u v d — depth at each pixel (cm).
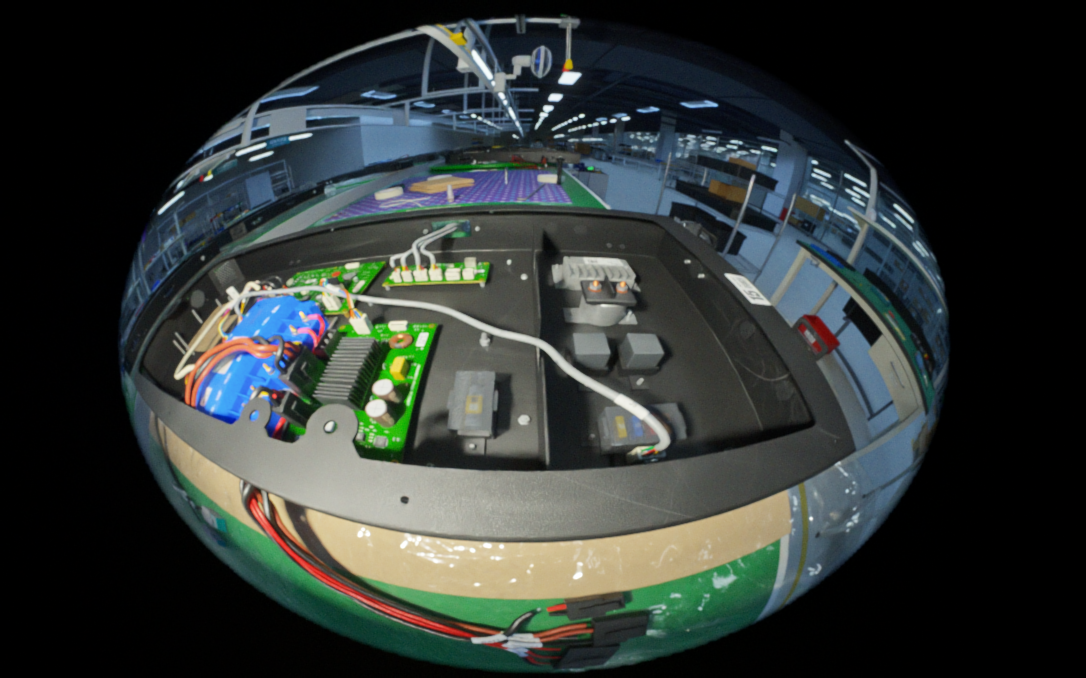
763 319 18.6
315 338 24.9
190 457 11.9
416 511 8.6
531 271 39.2
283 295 31.3
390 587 10.0
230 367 17.5
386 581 10.3
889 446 63.6
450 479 9.9
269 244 36.6
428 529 8.1
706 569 11.1
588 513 8.9
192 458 12.0
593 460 19.7
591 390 24.3
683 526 14.9
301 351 19.8
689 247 28.2
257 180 306.1
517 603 10.3
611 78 420.0
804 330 120.0
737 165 111.1
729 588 8.6
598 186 301.3
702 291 32.8
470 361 26.8
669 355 28.0
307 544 11.0
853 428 70.9
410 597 9.6
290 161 488.8
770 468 9.6
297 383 18.8
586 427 21.9
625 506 9.1
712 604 7.4
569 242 43.5
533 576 12.3
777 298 116.0
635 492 9.6
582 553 13.9
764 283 202.8
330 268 39.5
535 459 19.6
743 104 187.3
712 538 13.5
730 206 134.6
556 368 26.4
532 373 25.7
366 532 13.7
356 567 10.7
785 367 18.9
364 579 10.1
